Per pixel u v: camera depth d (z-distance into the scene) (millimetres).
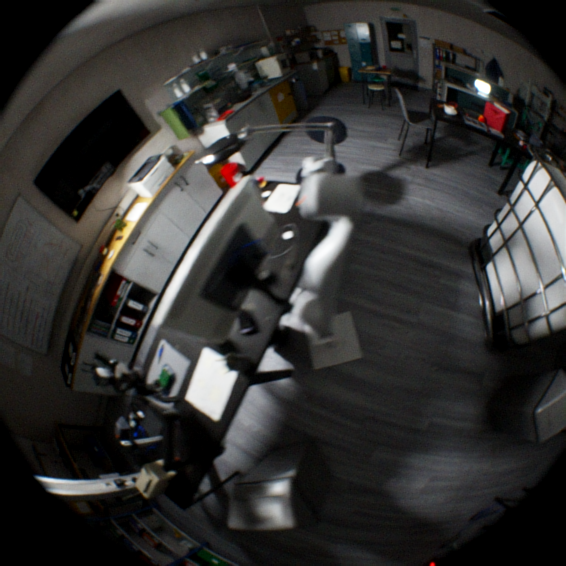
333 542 525
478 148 1899
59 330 1118
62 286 1154
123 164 1494
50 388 840
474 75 1398
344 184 351
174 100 1643
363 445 1038
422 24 1449
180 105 1576
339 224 434
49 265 981
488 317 1055
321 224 1039
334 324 928
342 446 1074
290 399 1335
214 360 858
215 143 748
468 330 1166
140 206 1656
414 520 468
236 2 1046
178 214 2002
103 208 1460
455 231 1537
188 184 1948
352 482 893
